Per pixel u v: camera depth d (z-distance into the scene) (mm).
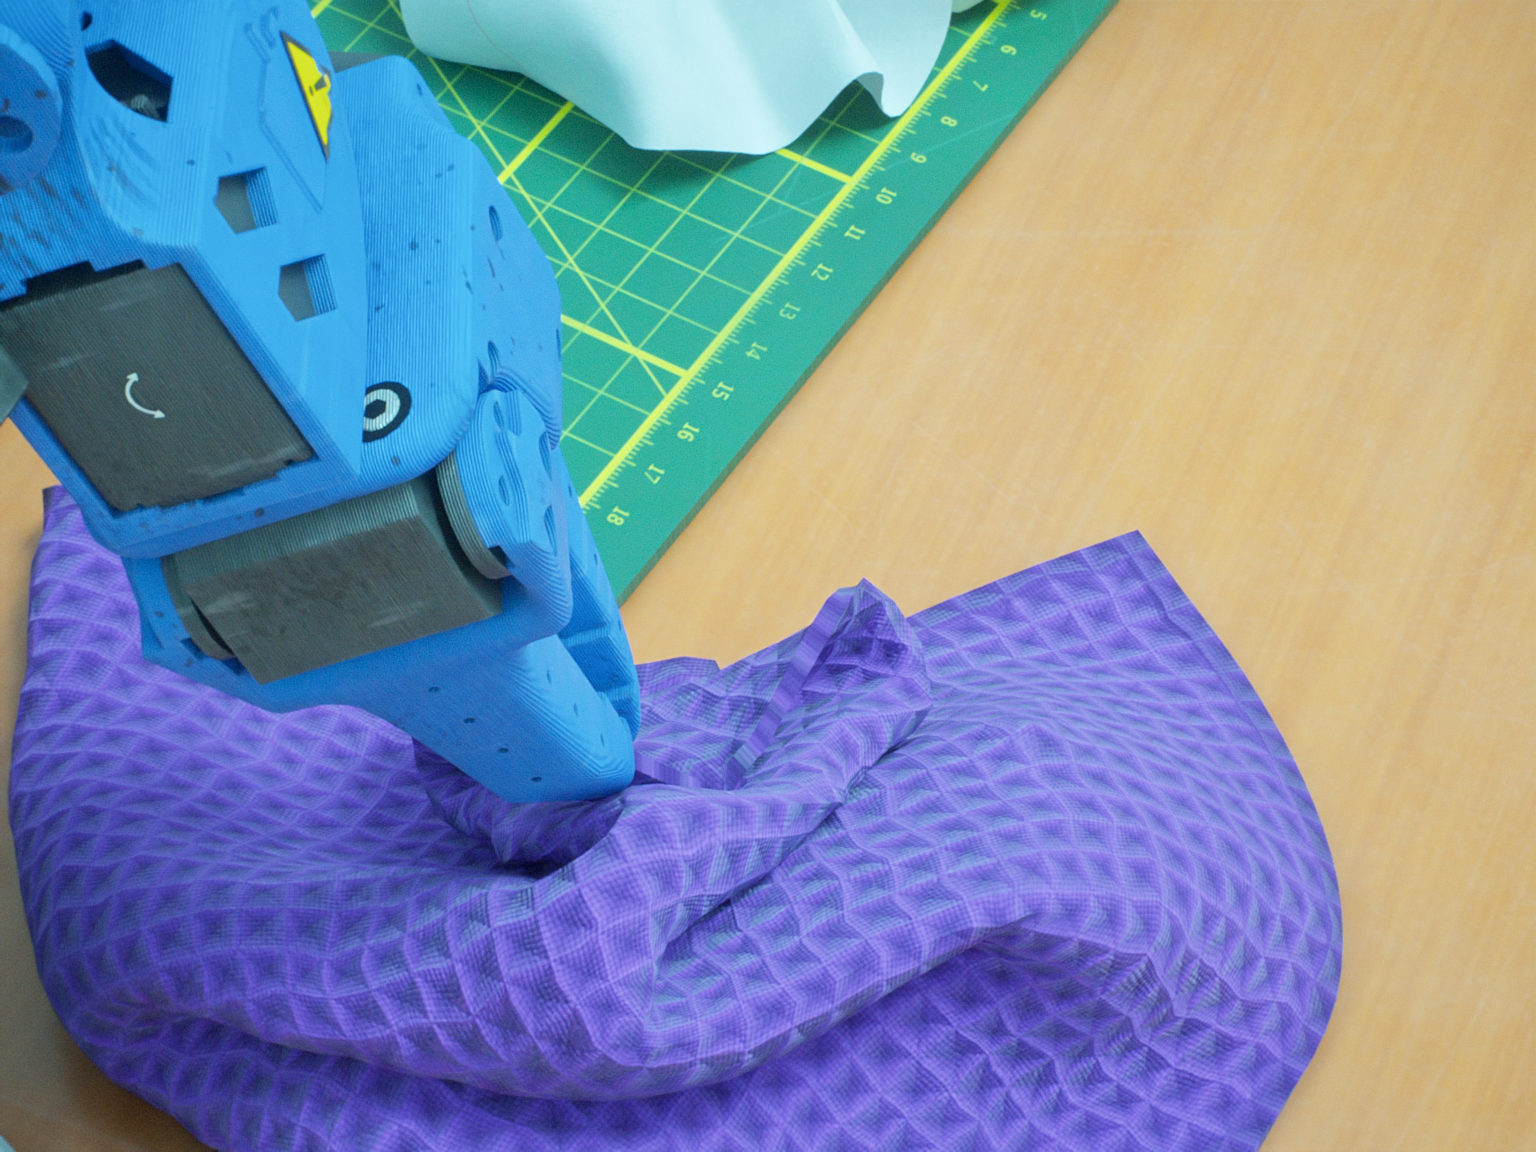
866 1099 548
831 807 546
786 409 659
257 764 596
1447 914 595
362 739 609
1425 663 624
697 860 522
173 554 460
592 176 688
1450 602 632
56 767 590
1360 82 704
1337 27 713
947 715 590
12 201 416
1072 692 602
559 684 502
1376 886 599
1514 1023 583
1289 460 650
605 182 687
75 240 415
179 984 542
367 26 712
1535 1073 578
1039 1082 560
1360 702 620
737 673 567
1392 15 714
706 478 646
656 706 572
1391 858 602
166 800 578
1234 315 670
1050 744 567
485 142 694
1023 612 628
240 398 431
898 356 666
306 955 536
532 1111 534
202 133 424
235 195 434
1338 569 636
